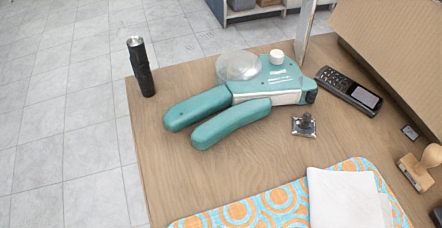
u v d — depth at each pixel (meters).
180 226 0.321
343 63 0.519
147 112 0.446
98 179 1.163
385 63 0.400
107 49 1.791
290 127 0.420
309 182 0.343
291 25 1.927
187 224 0.322
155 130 0.422
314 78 0.476
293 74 0.439
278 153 0.391
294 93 0.420
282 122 0.427
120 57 1.725
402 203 0.327
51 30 2.021
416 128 0.409
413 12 0.345
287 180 0.362
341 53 0.541
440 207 0.300
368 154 0.382
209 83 0.487
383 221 0.300
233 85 0.424
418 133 0.403
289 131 0.415
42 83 1.595
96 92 1.522
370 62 0.426
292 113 0.438
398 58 0.378
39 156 1.238
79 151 1.260
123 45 1.812
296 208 0.331
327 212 0.314
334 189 0.337
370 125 0.418
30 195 1.098
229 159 0.387
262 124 0.425
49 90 1.549
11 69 1.715
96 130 1.343
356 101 0.433
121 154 1.250
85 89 1.542
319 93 0.466
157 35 1.872
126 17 2.063
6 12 2.378
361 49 0.441
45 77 1.632
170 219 0.331
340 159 0.380
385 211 0.314
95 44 1.839
